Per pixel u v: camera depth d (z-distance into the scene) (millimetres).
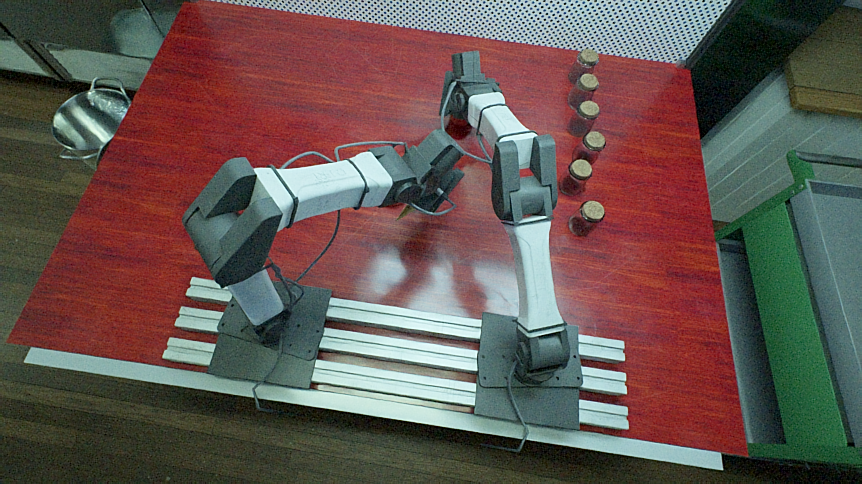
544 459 1583
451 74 1001
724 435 854
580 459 1587
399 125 1125
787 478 1590
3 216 1883
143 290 925
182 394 1623
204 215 496
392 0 1195
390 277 958
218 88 1150
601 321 936
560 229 1022
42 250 1828
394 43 1241
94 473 1511
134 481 1506
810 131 1443
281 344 790
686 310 954
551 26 1199
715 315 952
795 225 1198
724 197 1851
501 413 810
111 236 971
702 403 876
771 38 1252
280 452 1558
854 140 1448
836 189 1200
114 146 1066
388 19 1252
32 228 1866
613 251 1004
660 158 1115
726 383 894
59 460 1523
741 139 1584
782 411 1161
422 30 1266
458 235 1005
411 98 1162
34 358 864
